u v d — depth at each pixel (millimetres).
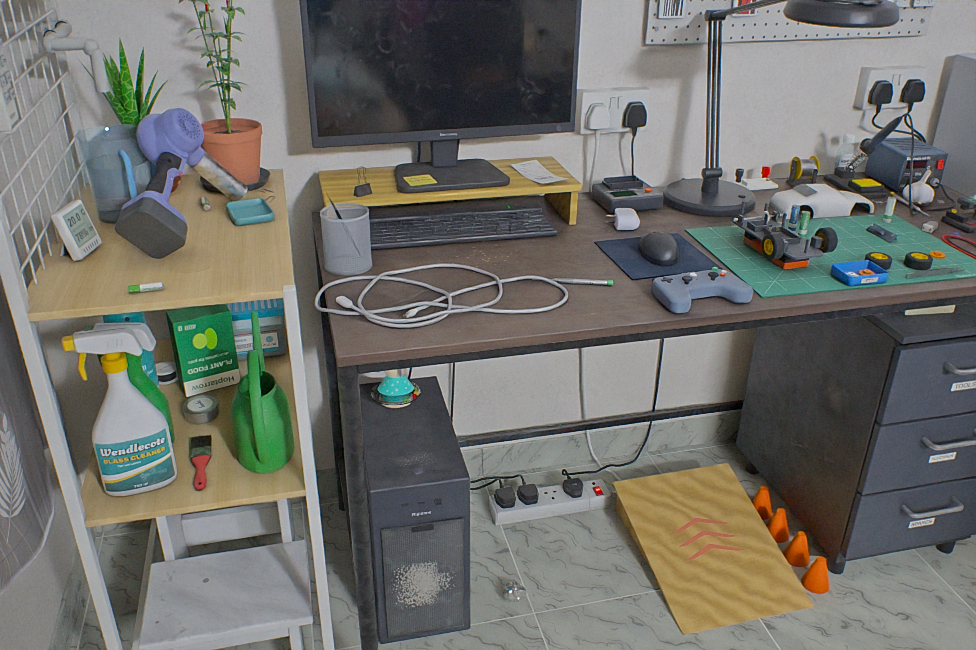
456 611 1654
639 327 1297
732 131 1879
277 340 1648
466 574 1621
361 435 1275
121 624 1710
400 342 1232
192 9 1508
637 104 1736
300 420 1250
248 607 1492
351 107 1515
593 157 1779
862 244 1575
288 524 1622
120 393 1225
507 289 1394
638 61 1752
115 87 1407
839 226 1655
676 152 1869
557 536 1952
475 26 1507
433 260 1494
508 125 1607
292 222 1730
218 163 1401
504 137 1757
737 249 1547
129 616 1729
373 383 1792
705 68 1795
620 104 1743
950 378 1614
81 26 1478
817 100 1895
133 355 1315
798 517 1938
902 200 1783
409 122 1555
